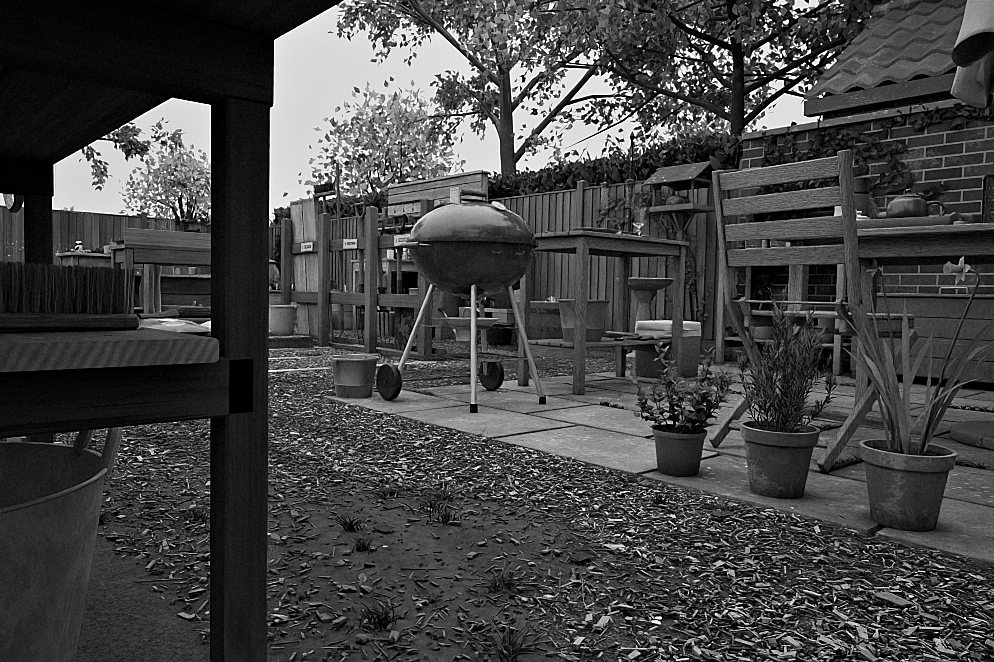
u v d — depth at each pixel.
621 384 4.058
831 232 2.070
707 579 1.287
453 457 2.167
